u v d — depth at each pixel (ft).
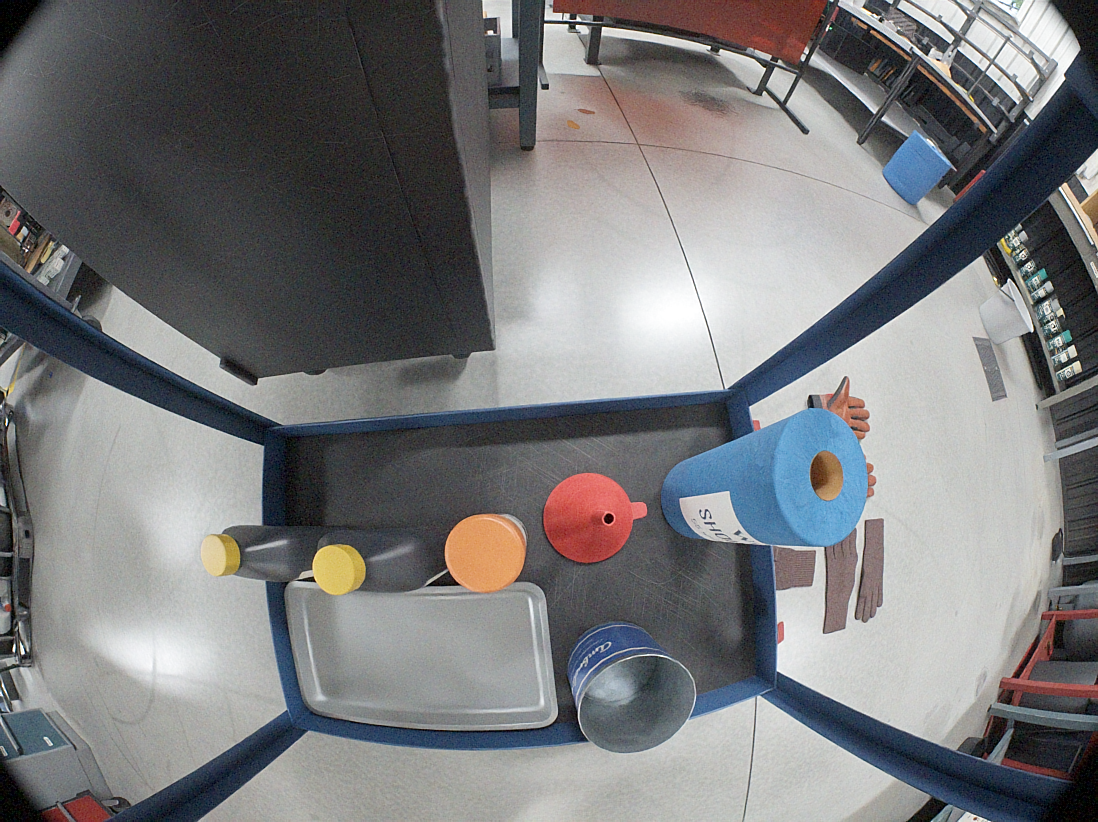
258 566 0.865
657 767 1.524
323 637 1.314
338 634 1.327
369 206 0.786
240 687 1.495
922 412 2.316
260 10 0.231
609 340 2.323
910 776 0.294
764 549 1.416
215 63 0.281
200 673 1.463
